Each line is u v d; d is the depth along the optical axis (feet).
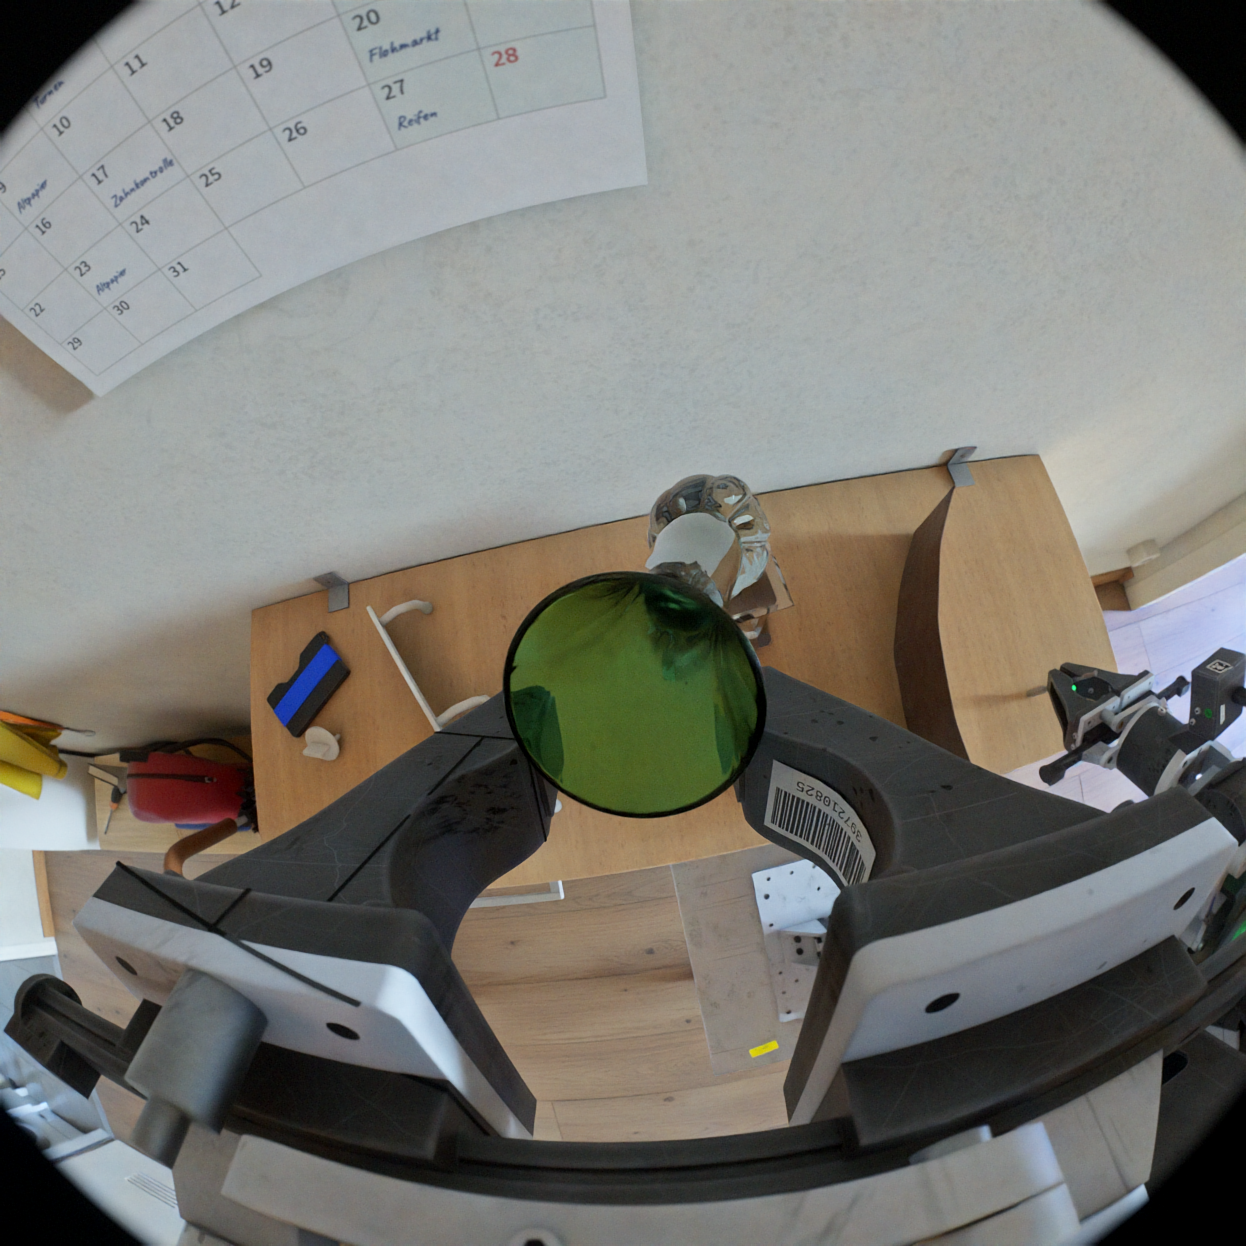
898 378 1.150
